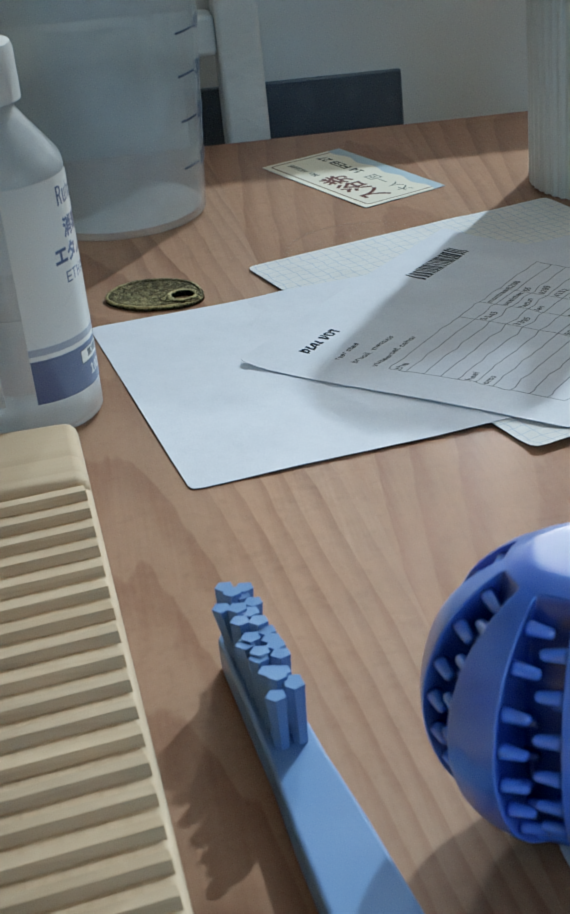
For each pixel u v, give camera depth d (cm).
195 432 53.4
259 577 45.5
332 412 54.2
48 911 32.2
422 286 63.3
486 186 74.6
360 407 54.5
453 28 89.4
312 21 87.4
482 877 34.5
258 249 68.5
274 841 35.8
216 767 38.1
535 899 33.9
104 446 53.0
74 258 52.1
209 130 88.7
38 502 46.6
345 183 75.6
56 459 48.6
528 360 56.8
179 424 54.0
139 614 44.0
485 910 33.6
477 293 62.4
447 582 44.8
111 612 41.4
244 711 38.9
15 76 49.3
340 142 81.5
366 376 56.6
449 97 91.4
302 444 52.3
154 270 66.8
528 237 68.0
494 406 53.9
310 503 49.1
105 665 39.4
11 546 44.4
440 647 33.0
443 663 32.9
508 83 91.8
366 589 44.7
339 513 48.5
